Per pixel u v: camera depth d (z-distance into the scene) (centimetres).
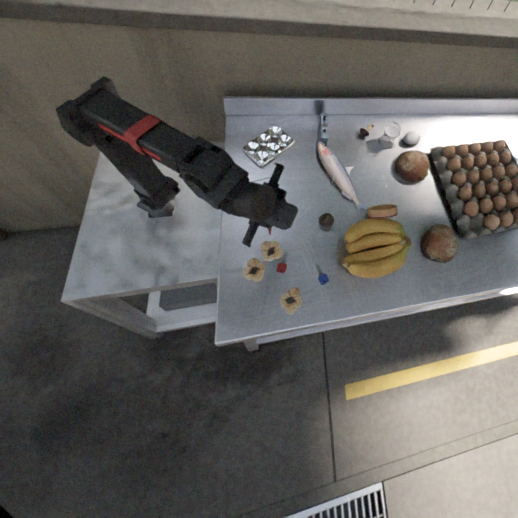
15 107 95.8
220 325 79.0
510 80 130.5
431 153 118.5
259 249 89.7
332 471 134.3
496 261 104.2
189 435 130.0
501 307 184.4
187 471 125.1
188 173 59.0
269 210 64.7
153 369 137.2
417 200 108.7
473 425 153.3
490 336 175.1
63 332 136.8
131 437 126.2
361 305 88.5
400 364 158.8
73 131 64.0
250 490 126.4
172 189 87.0
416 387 155.5
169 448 127.0
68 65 88.1
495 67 122.4
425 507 135.6
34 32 79.5
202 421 132.8
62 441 121.8
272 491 127.6
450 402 155.7
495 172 116.2
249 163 101.6
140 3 79.6
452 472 143.2
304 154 107.6
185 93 103.6
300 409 141.6
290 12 90.4
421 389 155.6
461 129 129.1
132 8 78.4
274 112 111.2
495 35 107.8
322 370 150.3
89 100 60.8
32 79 89.5
